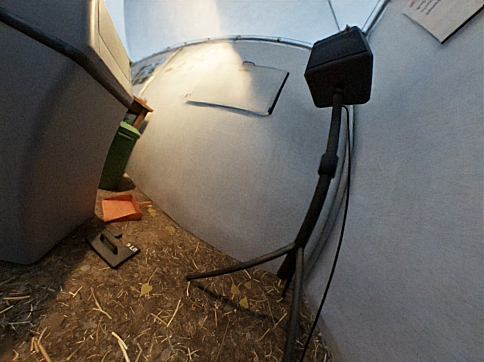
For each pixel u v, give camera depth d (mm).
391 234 182
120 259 200
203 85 791
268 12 539
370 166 368
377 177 314
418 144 148
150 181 730
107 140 249
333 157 228
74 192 138
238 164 653
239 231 593
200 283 321
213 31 840
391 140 263
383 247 190
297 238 231
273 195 599
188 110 782
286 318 252
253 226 587
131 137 521
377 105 349
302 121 647
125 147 503
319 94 351
